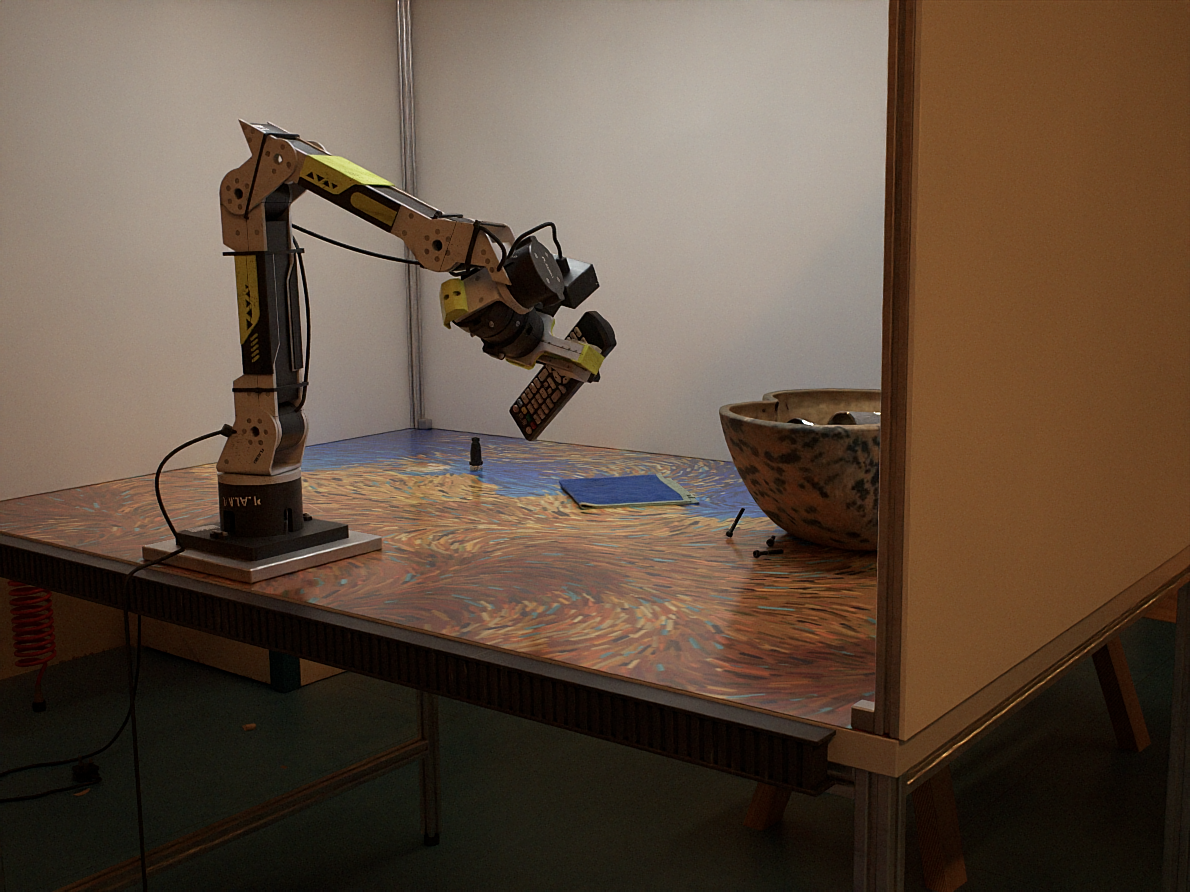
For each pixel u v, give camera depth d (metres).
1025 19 1.092
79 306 2.035
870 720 1.050
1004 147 1.082
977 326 1.071
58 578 1.655
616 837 2.718
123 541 1.709
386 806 2.875
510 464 2.202
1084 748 3.135
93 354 2.060
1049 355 1.200
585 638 1.294
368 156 2.453
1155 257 1.416
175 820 2.821
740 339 2.157
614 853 2.650
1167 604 2.066
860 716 1.054
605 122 2.255
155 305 2.137
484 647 1.281
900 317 0.989
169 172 2.136
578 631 1.316
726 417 1.612
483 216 2.440
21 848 2.704
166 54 2.113
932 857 2.495
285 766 3.092
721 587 1.464
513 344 1.503
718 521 1.777
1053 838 2.689
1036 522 1.211
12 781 3.029
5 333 1.949
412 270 2.535
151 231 2.120
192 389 2.204
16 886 2.550
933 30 0.964
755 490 1.653
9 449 1.969
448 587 1.478
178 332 2.174
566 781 2.990
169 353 2.164
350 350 2.460
